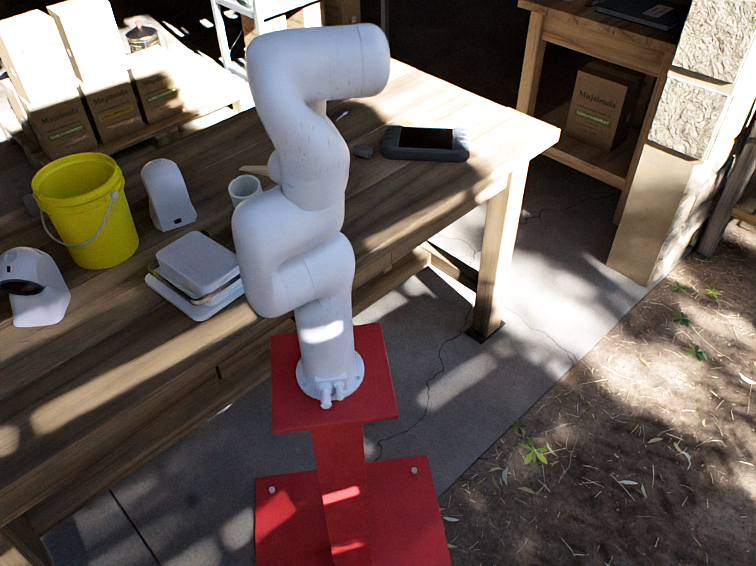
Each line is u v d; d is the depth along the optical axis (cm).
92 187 137.4
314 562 166.1
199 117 346.3
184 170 162.4
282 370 112.6
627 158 262.2
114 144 302.0
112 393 111.0
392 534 170.7
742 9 166.6
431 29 422.3
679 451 186.9
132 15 461.9
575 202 277.4
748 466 182.9
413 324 228.2
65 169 132.5
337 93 73.6
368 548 155.0
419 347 220.1
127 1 483.7
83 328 122.8
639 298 233.3
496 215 185.8
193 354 116.9
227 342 118.8
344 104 184.9
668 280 240.0
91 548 172.4
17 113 296.2
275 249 78.7
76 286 131.8
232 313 124.3
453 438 193.1
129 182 159.3
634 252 233.2
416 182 154.6
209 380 128.5
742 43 170.6
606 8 224.4
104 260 133.5
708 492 177.6
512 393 204.5
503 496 179.0
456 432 194.6
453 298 237.0
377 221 143.9
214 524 176.0
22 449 103.4
